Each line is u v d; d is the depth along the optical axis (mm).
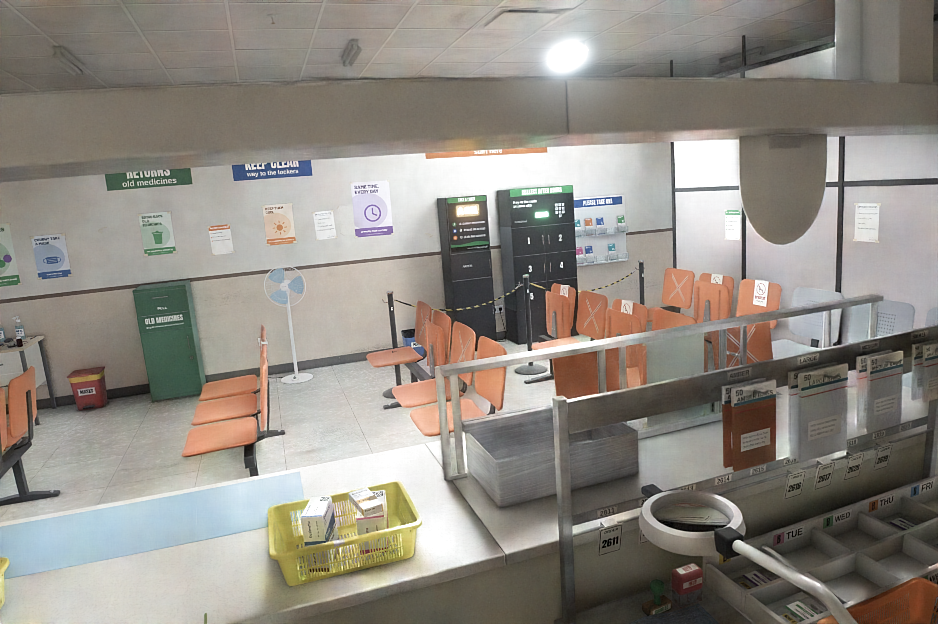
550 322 5868
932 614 1201
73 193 5806
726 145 6020
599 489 1557
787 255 5483
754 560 853
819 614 1207
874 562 1353
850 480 1690
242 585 1254
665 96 703
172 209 6122
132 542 1444
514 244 6975
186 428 5173
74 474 4345
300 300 6676
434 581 1262
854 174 4725
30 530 1523
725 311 5520
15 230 5688
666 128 710
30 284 5801
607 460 1573
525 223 6979
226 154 584
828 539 1468
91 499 3929
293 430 4962
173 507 1613
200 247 6264
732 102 735
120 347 6157
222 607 1184
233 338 6508
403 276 7007
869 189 4619
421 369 5106
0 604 1198
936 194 4128
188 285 6111
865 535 1540
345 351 6923
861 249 4758
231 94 557
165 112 541
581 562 1425
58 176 644
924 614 1215
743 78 824
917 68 873
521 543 1343
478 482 1648
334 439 4711
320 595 1207
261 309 6557
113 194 5924
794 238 919
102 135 528
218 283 6375
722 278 5612
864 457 1636
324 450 4510
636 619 1328
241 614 1160
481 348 3949
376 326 6995
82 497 3964
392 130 610
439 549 1343
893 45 861
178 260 6214
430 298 7151
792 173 899
